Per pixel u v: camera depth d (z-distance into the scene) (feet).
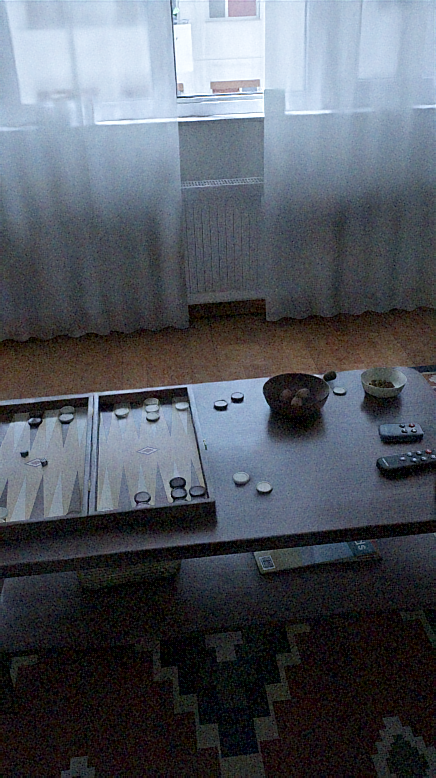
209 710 4.673
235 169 9.631
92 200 9.090
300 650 5.078
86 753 4.434
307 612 4.721
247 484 4.535
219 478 4.603
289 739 4.469
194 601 4.844
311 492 4.437
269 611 4.741
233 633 5.237
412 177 9.425
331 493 4.421
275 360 9.235
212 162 9.550
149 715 4.656
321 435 5.014
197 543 4.057
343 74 8.617
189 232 9.530
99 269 9.488
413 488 4.436
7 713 4.707
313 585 4.937
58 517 4.138
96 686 4.870
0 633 4.655
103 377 8.983
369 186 9.349
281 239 9.632
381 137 9.647
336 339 9.739
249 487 4.506
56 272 9.465
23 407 5.382
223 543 4.067
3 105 8.338
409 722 4.544
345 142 9.103
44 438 5.065
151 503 4.358
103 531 4.177
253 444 4.943
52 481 4.598
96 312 9.754
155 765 4.347
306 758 4.353
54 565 4.001
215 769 4.311
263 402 5.457
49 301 9.664
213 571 5.094
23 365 9.370
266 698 4.738
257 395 5.558
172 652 5.103
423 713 4.597
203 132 9.347
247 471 4.661
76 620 4.731
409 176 9.437
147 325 10.001
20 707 4.744
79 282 9.619
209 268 9.800
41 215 9.109
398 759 4.326
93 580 4.903
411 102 8.964
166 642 5.185
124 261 9.471
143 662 5.034
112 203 9.026
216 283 9.924
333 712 4.627
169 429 5.113
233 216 9.491
